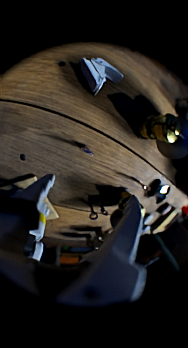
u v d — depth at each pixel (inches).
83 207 9.67
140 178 9.42
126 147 7.82
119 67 3.83
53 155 6.56
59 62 3.08
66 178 7.67
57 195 8.30
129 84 4.73
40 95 4.27
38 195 2.08
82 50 2.60
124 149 7.44
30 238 3.69
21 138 5.37
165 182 11.12
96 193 9.07
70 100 4.94
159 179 10.38
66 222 10.46
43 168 6.84
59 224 10.45
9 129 4.76
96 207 10.06
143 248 75.68
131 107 5.78
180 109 30.50
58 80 3.98
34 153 6.14
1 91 2.92
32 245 3.43
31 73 3.05
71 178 7.76
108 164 7.82
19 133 5.16
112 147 7.17
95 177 8.17
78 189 8.42
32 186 2.06
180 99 26.71
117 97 5.27
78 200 9.05
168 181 11.25
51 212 8.68
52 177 2.78
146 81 4.52
